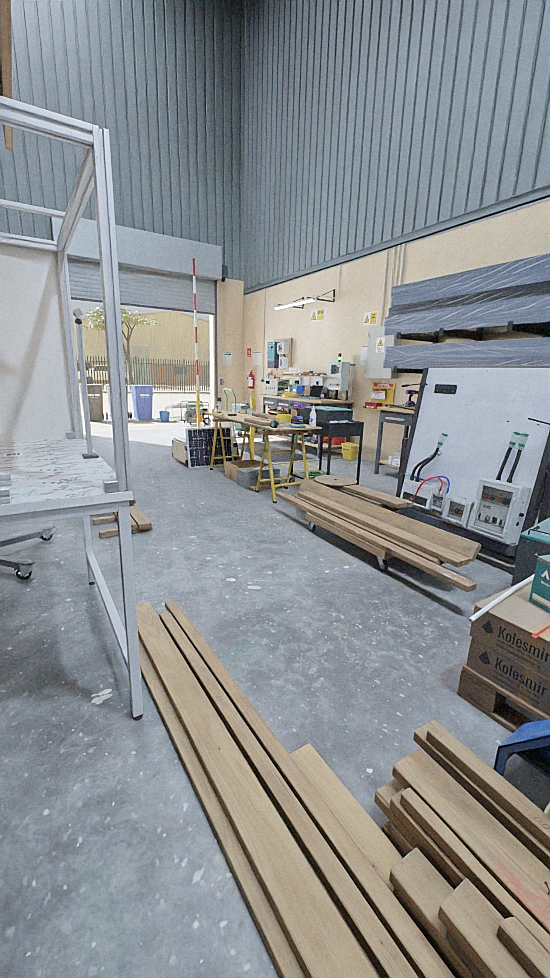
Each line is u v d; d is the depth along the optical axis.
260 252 8.626
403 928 0.911
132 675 1.470
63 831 1.152
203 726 1.417
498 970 0.768
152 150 7.853
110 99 7.338
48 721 1.510
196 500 4.196
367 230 6.055
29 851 1.102
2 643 1.928
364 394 6.476
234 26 8.076
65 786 1.276
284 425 4.256
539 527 2.285
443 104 4.842
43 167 7.081
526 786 1.323
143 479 4.948
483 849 0.966
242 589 2.483
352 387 6.691
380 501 3.393
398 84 5.332
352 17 5.855
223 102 8.315
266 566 2.792
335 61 6.252
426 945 0.885
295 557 2.946
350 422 4.324
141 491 4.449
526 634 1.445
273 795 1.198
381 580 2.649
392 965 0.853
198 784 1.256
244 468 4.809
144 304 8.336
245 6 8.093
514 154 4.247
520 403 2.915
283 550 3.058
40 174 7.104
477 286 4.042
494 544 2.950
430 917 0.901
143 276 8.222
